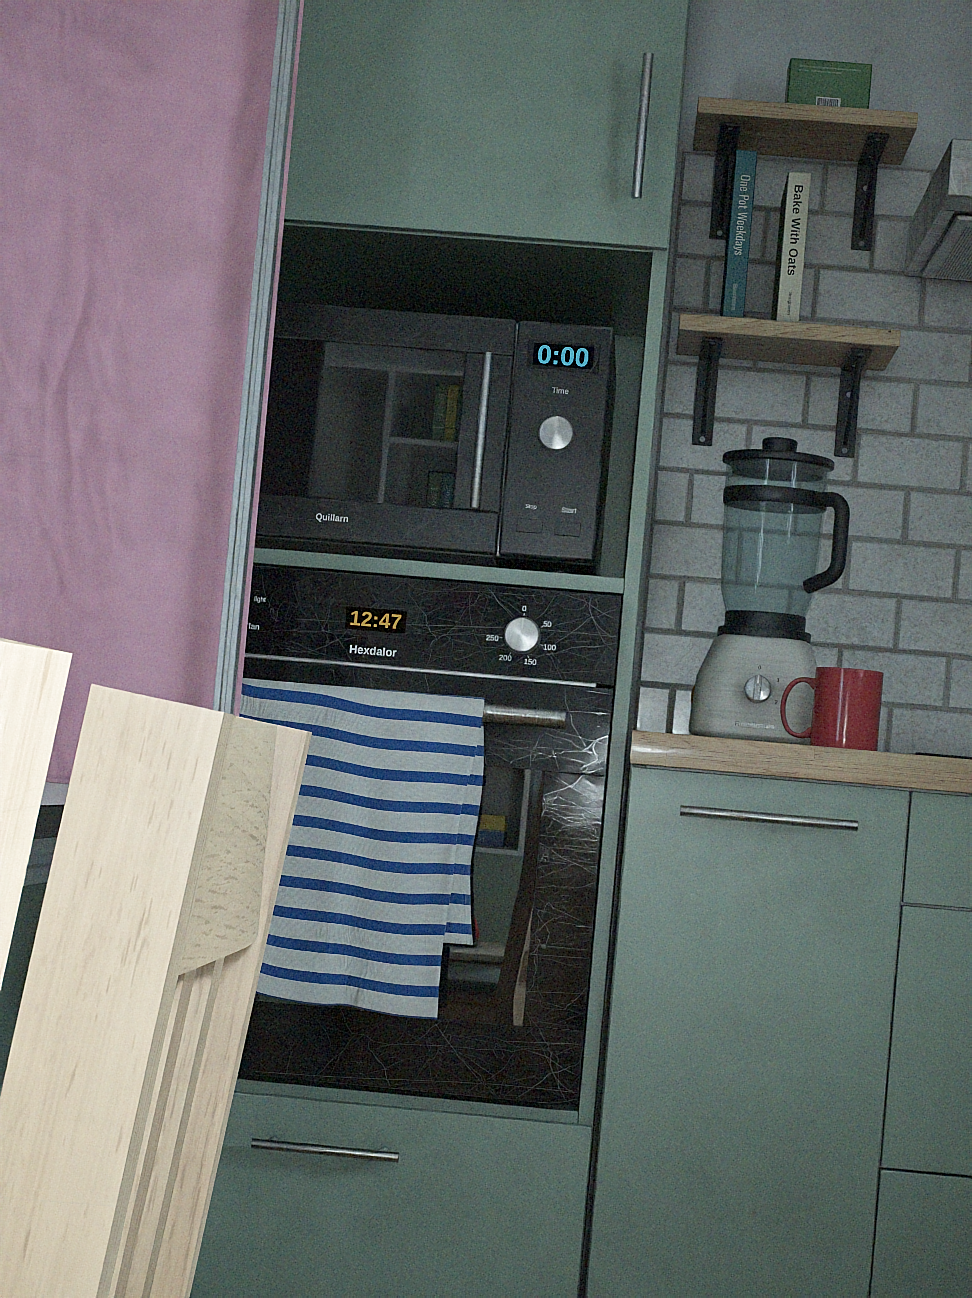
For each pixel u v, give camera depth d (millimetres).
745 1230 2857
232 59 2753
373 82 2945
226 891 757
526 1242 2869
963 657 3471
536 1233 2869
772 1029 2866
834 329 3303
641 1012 2875
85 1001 631
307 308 2941
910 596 3479
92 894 632
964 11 3518
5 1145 629
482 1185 2875
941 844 2866
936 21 3520
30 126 2765
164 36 2757
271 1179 2889
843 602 3481
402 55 2945
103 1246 628
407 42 2946
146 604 2726
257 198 2748
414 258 3096
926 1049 2856
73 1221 628
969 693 3466
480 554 2947
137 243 2746
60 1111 630
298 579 2915
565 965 2877
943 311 3494
